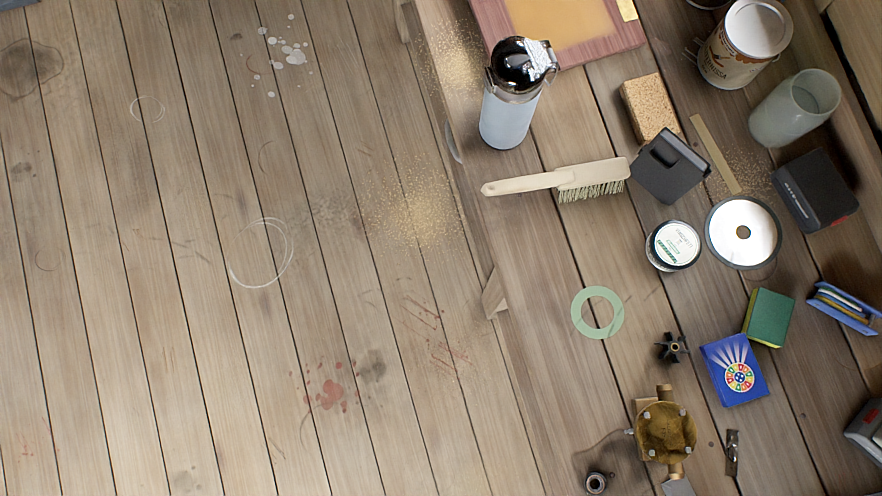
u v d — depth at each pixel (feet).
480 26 3.620
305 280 6.382
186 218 6.500
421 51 6.064
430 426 6.109
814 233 3.512
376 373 6.205
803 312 3.429
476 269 6.418
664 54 3.717
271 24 6.918
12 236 6.463
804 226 3.469
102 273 6.393
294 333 6.280
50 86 6.777
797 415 3.328
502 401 6.153
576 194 3.500
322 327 6.292
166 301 6.337
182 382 6.186
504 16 3.631
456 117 3.643
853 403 3.338
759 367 3.373
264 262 6.416
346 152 6.639
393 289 6.363
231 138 6.669
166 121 6.701
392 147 6.648
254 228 6.484
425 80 6.008
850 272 3.471
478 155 3.599
